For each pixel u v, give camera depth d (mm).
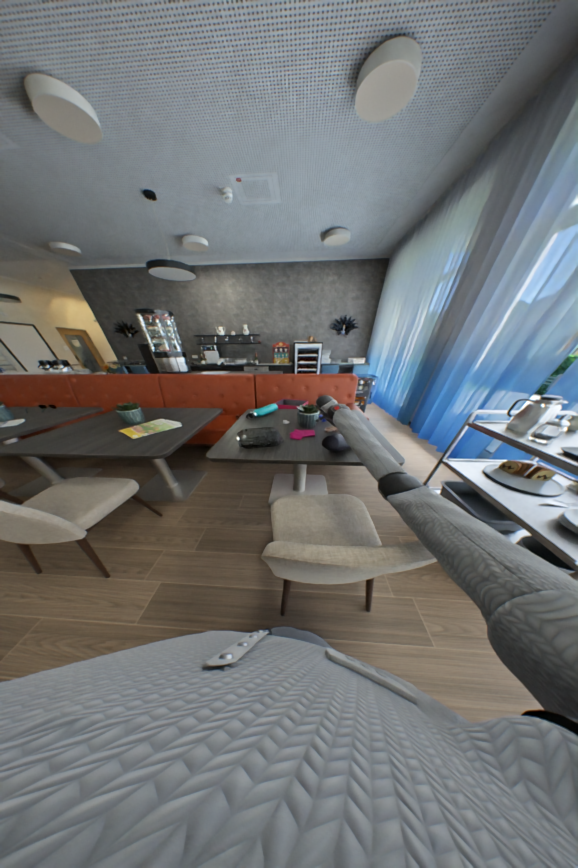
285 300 4363
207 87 1365
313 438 1079
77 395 2342
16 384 2326
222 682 97
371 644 777
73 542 1205
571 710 133
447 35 1149
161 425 1269
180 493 1598
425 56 1229
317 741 61
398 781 54
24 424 1329
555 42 1178
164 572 1037
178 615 868
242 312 4555
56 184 2141
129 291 4423
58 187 2180
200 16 1075
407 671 711
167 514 1406
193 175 2047
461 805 54
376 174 2055
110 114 1518
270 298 4356
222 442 1041
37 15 1067
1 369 4484
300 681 106
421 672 709
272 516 894
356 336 4734
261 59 1236
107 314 4741
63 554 1134
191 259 3920
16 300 4000
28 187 2177
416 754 71
